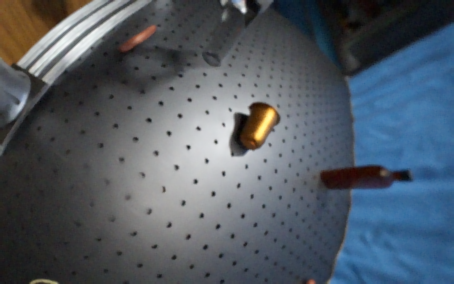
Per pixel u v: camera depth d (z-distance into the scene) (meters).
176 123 0.310
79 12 0.362
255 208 0.278
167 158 0.297
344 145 0.316
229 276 0.249
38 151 0.296
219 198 0.283
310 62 0.391
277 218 0.272
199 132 0.308
